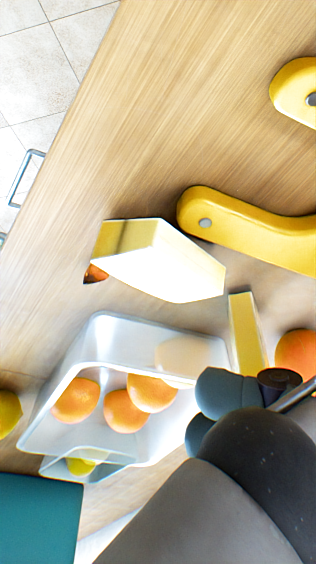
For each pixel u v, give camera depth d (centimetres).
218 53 25.7
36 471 72.1
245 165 31.2
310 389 6.8
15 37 119.5
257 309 43.1
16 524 67.1
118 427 51.2
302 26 24.8
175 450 67.6
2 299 40.9
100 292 40.6
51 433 61.9
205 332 45.6
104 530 97.0
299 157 30.9
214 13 24.1
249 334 35.8
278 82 25.4
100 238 32.1
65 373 50.5
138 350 47.6
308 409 6.2
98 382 52.2
